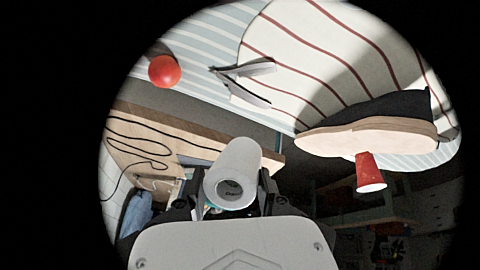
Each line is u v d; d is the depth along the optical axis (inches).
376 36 7.81
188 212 3.88
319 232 3.59
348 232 96.65
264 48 9.14
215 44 8.91
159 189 36.62
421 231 110.81
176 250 2.54
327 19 7.42
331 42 8.56
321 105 12.95
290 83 11.33
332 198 113.34
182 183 28.18
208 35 8.37
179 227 2.91
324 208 187.31
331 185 99.85
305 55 9.42
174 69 9.20
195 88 11.90
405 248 134.66
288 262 2.81
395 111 8.91
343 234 105.62
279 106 13.31
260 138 21.46
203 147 18.96
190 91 12.15
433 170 91.24
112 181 24.46
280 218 3.61
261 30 8.18
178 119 16.62
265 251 2.89
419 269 117.81
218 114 19.45
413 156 18.50
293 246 3.10
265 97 12.56
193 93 12.33
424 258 117.50
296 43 8.79
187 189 4.80
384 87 10.84
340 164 92.63
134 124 15.43
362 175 17.01
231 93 12.30
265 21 7.72
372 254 70.56
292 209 5.00
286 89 11.81
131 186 34.31
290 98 12.53
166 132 16.73
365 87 11.06
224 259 2.64
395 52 8.42
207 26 7.86
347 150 13.24
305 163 93.86
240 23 7.84
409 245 132.65
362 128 9.64
